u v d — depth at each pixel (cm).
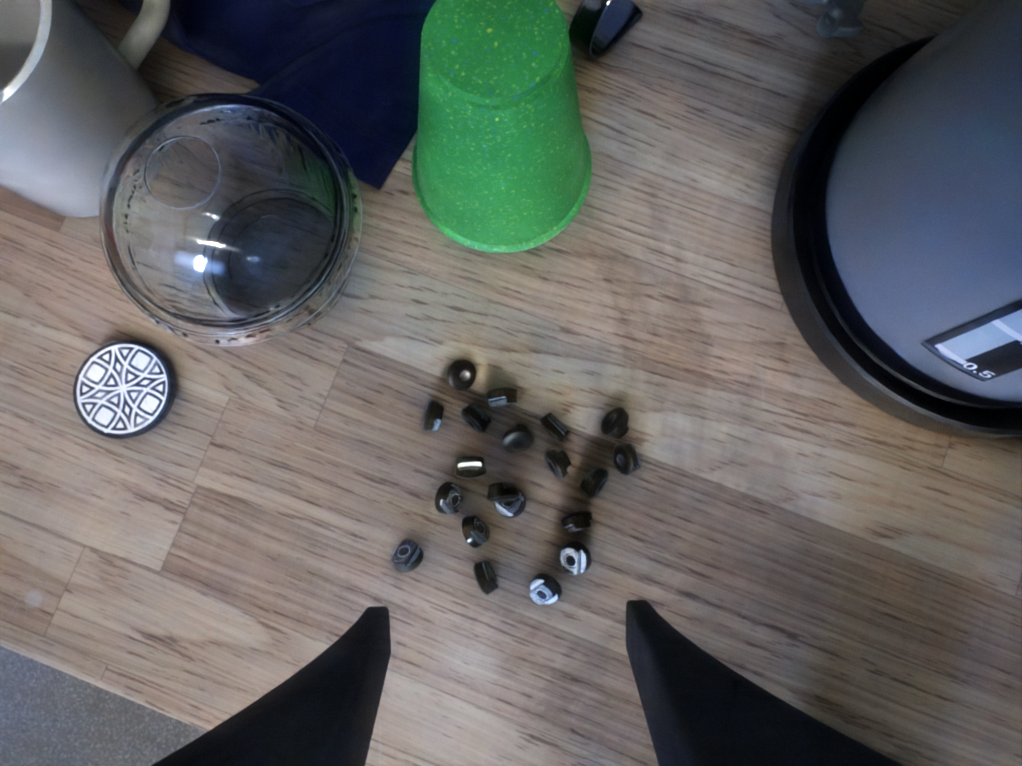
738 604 32.3
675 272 34.3
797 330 33.8
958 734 31.4
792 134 35.1
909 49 33.2
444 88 24.9
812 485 32.9
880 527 32.6
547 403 33.6
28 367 34.2
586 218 34.7
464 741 31.7
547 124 26.6
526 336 34.0
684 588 32.4
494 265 34.5
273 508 33.1
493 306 34.2
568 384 33.7
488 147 26.8
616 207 34.7
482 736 31.7
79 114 28.8
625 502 32.9
